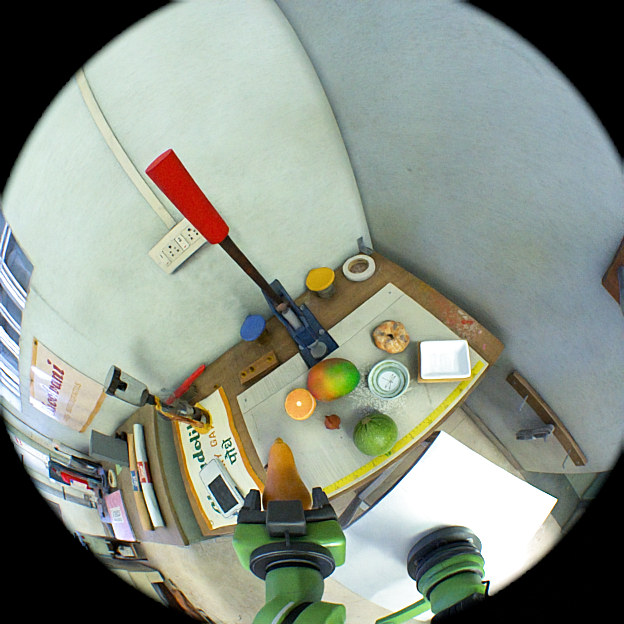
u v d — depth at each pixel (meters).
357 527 0.272
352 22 0.103
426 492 0.280
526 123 0.088
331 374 0.407
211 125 0.302
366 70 0.219
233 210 0.470
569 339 0.185
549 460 0.239
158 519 0.238
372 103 0.296
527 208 0.188
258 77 0.262
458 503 0.226
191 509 0.359
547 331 0.247
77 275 0.273
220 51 0.159
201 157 0.343
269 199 0.503
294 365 0.546
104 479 0.339
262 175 0.451
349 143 0.472
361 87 0.272
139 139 0.221
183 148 0.304
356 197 0.635
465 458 0.291
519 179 0.170
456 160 0.260
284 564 0.057
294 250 0.645
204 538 0.279
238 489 0.378
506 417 0.506
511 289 0.316
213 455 0.473
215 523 0.311
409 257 0.633
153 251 0.377
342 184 0.580
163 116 0.220
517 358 0.374
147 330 0.504
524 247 0.236
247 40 0.159
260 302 0.696
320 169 0.515
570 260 0.143
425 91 0.185
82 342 0.350
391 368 0.437
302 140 0.435
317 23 0.129
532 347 0.307
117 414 0.564
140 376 0.564
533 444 0.348
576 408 0.157
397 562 0.167
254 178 0.446
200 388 0.657
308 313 0.665
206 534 0.280
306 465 0.370
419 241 0.535
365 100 0.301
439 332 0.449
